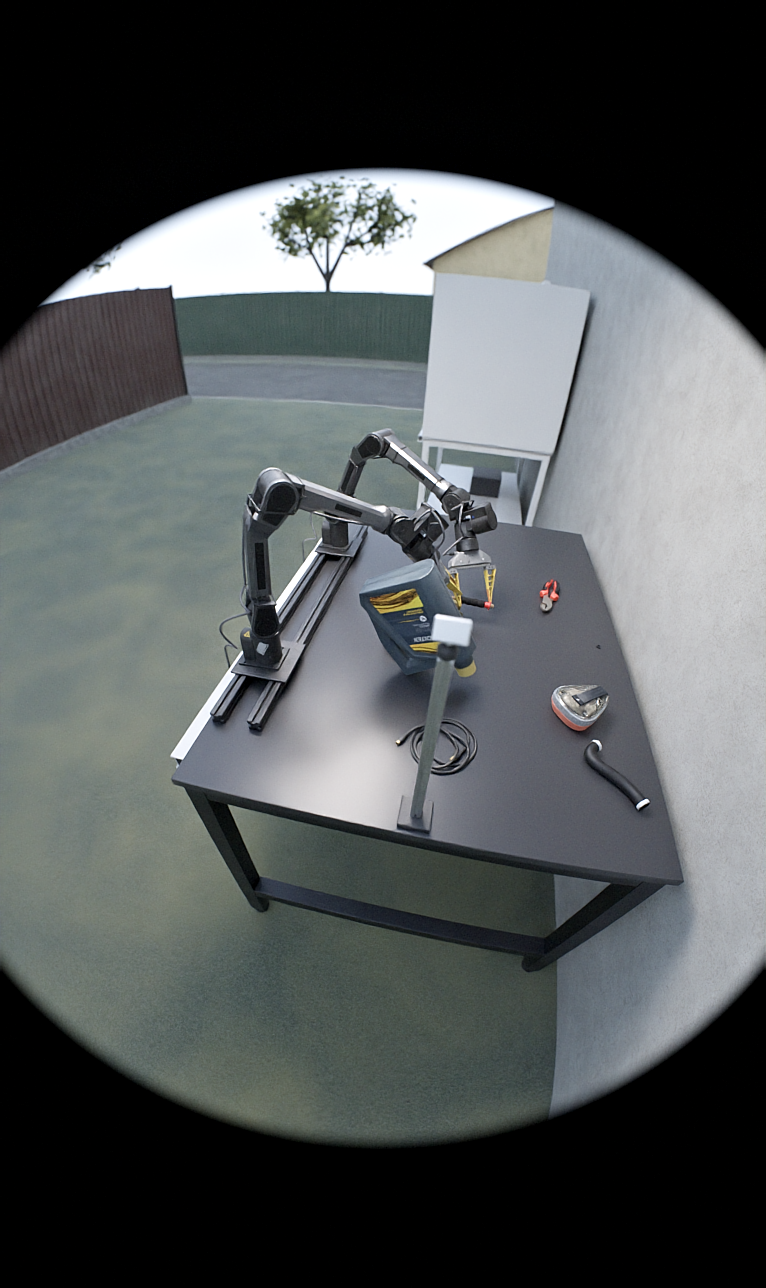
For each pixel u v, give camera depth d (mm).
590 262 2196
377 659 1094
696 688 872
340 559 1412
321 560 1403
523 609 1292
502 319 2233
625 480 1461
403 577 876
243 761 849
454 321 2292
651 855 727
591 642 1185
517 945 1135
